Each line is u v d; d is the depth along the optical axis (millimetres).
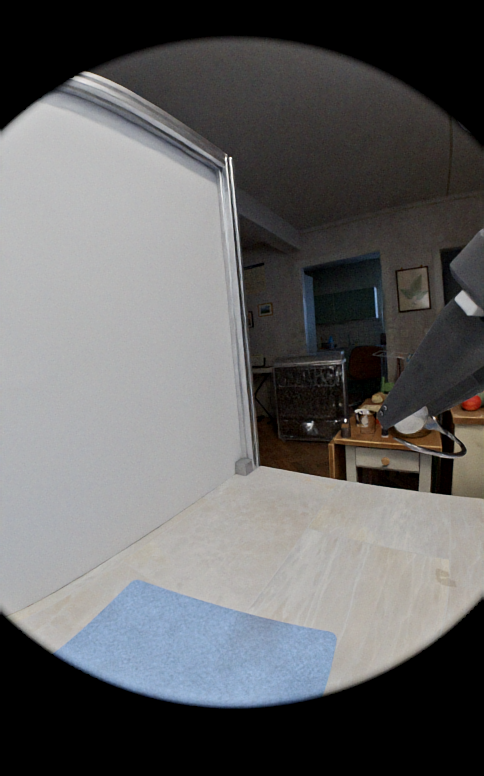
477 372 167
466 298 102
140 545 545
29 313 414
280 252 4074
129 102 503
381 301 5629
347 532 529
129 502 550
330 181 2607
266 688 257
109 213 525
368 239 3420
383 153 2147
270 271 4197
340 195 2901
